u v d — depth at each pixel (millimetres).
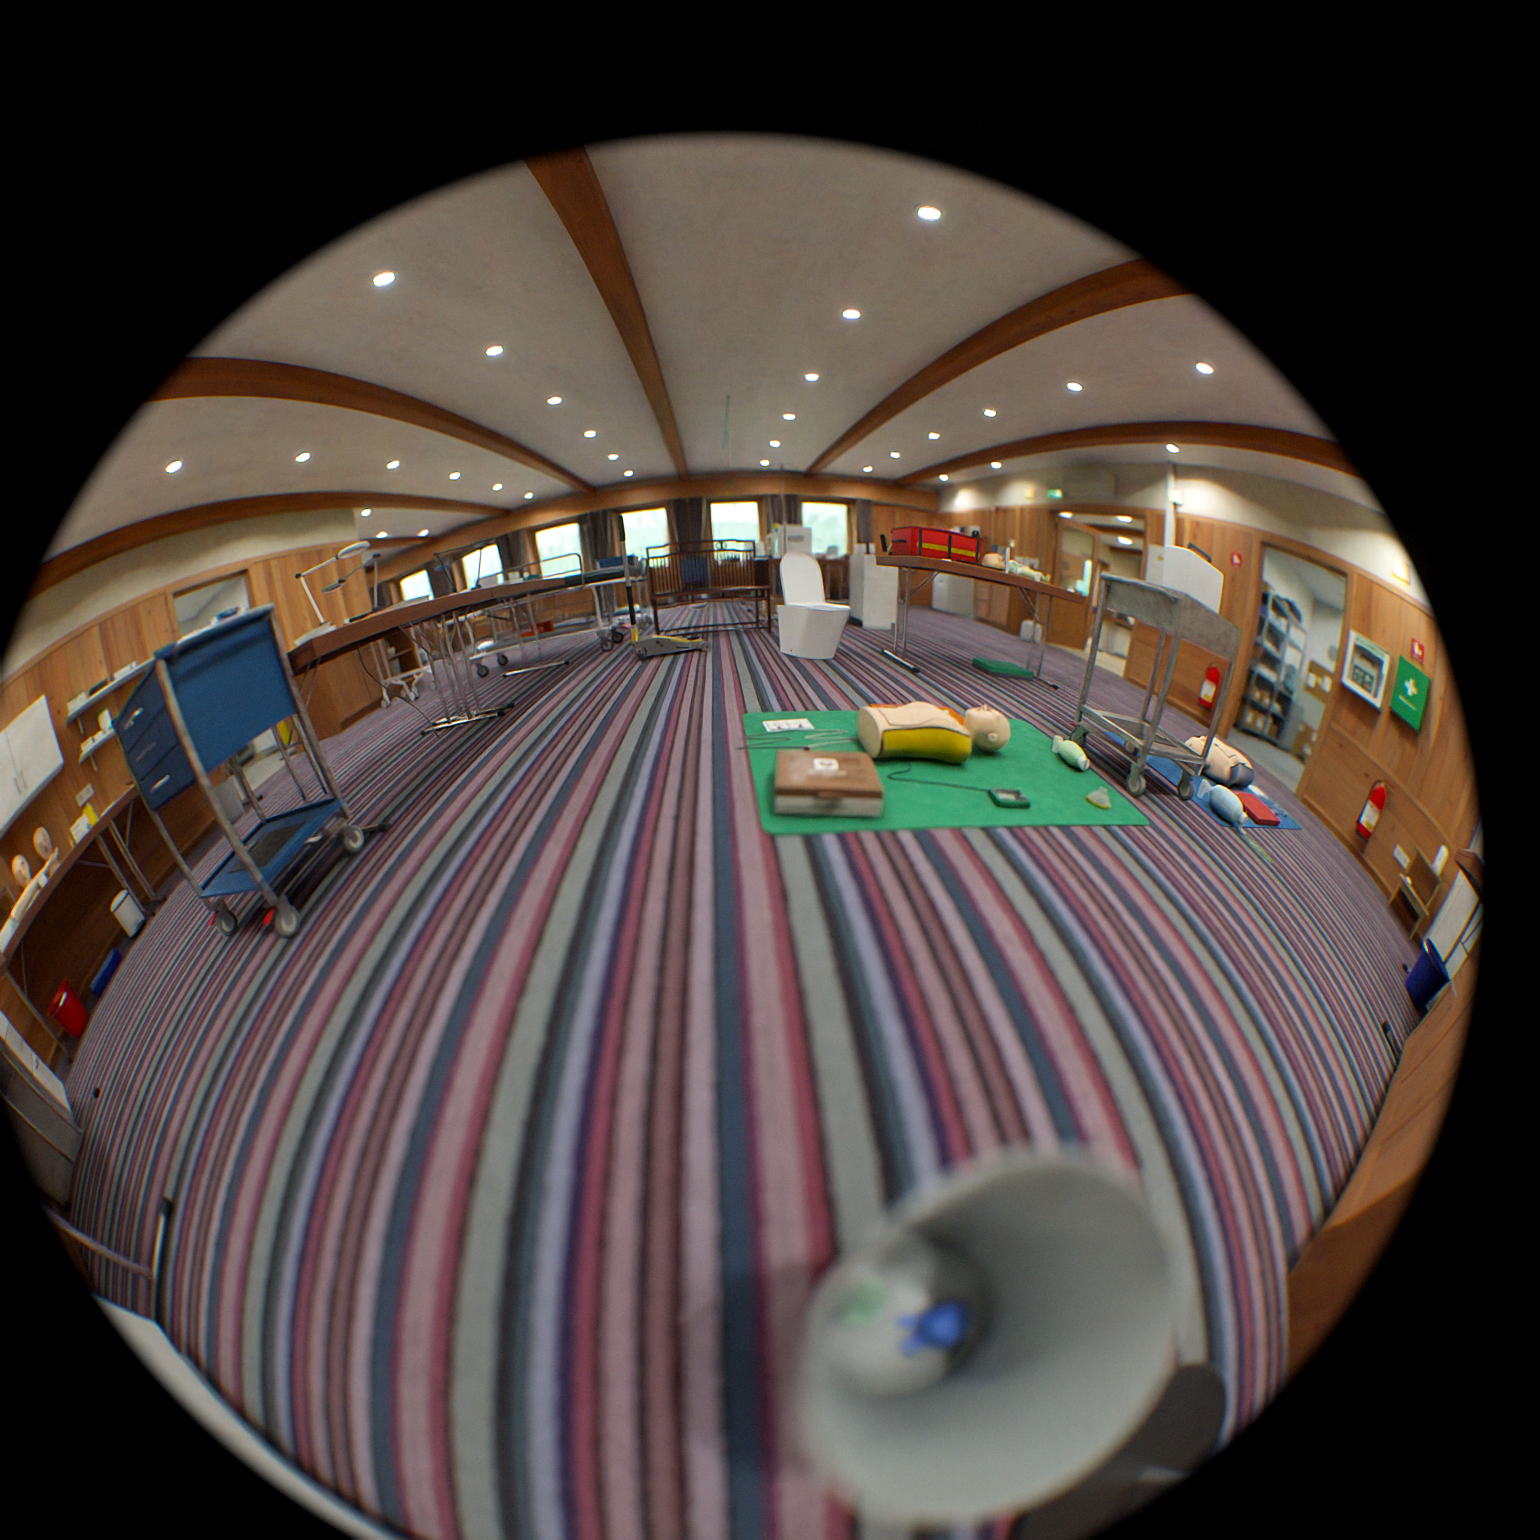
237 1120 424
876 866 939
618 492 5912
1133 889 808
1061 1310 183
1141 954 659
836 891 885
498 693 2663
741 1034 651
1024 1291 245
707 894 903
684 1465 166
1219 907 709
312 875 1096
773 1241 411
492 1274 357
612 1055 630
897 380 1887
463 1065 608
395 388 969
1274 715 2357
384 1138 487
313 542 2182
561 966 772
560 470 4209
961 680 2251
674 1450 184
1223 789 1010
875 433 3420
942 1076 559
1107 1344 106
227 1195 291
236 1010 641
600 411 2606
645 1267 387
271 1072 535
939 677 2275
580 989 730
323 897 992
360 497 2404
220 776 1873
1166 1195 304
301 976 748
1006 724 1278
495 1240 396
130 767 387
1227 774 1209
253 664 610
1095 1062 517
